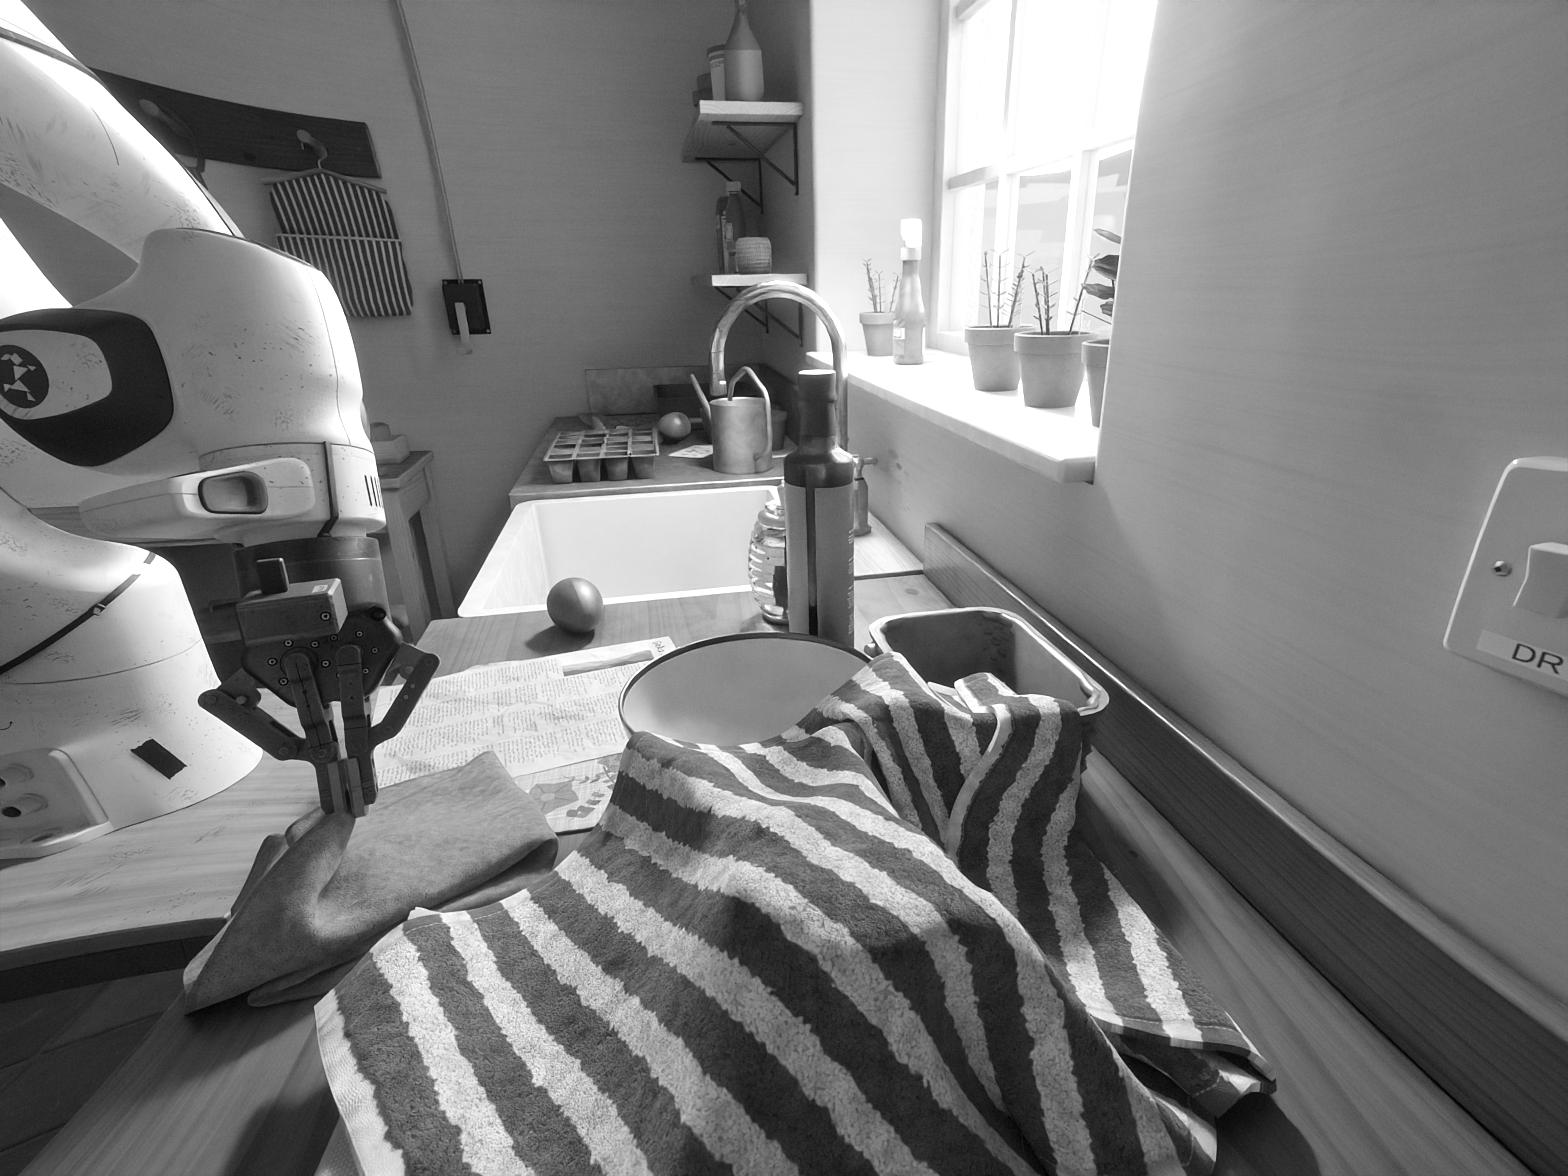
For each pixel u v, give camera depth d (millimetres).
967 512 928
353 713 506
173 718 782
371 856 506
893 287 1521
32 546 719
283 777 831
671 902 409
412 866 505
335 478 494
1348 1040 417
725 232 2116
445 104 2060
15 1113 1490
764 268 1697
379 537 2383
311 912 459
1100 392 755
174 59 1973
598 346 2320
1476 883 386
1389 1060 411
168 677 775
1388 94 395
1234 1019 423
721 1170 291
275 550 480
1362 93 406
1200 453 526
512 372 2299
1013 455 738
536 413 2349
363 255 2046
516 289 2229
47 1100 1494
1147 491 585
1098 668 640
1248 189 469
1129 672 632
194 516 434
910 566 1078
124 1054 1533
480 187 2131
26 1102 1501
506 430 2349
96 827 763
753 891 342
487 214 2154
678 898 405
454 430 2321
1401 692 403
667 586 1569
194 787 798
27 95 559
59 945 660
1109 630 654
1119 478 618
